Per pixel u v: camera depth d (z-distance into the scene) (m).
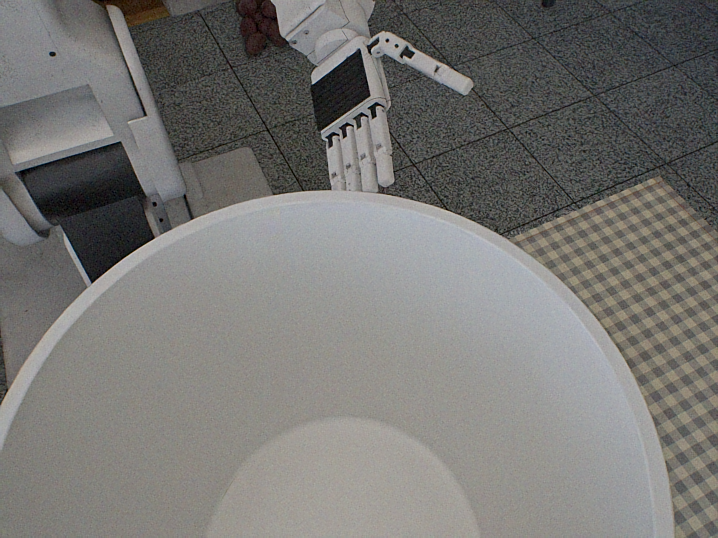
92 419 0.335
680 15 2.073
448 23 2.061
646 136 1.754
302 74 1.921
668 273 0.646
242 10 1.965
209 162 1.197
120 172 0.719
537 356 0.346
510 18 2.073
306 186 1.661
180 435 0.429
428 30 2.041
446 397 0.463
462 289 0.367
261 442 0.538
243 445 0.518
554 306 0.314
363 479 0.528
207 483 0.490
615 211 0.694
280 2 0.638
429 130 1.777
